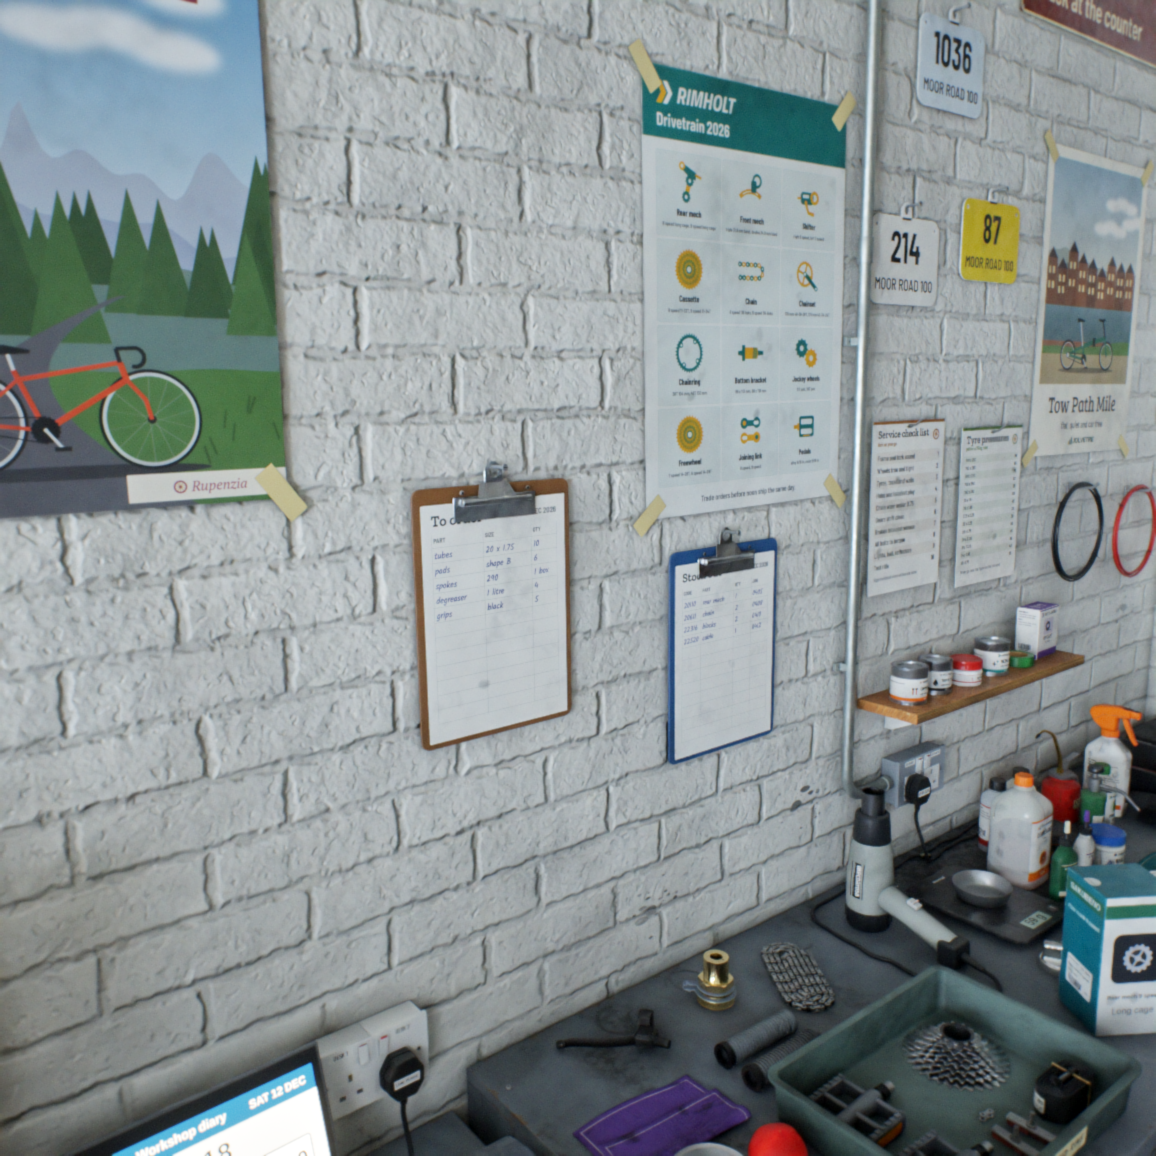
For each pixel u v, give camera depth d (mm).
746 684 1569
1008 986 1491
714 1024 1413
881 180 1618
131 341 959
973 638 1981
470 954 1318
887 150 1617
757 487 1528
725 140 1393
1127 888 1361
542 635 1308
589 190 1268
